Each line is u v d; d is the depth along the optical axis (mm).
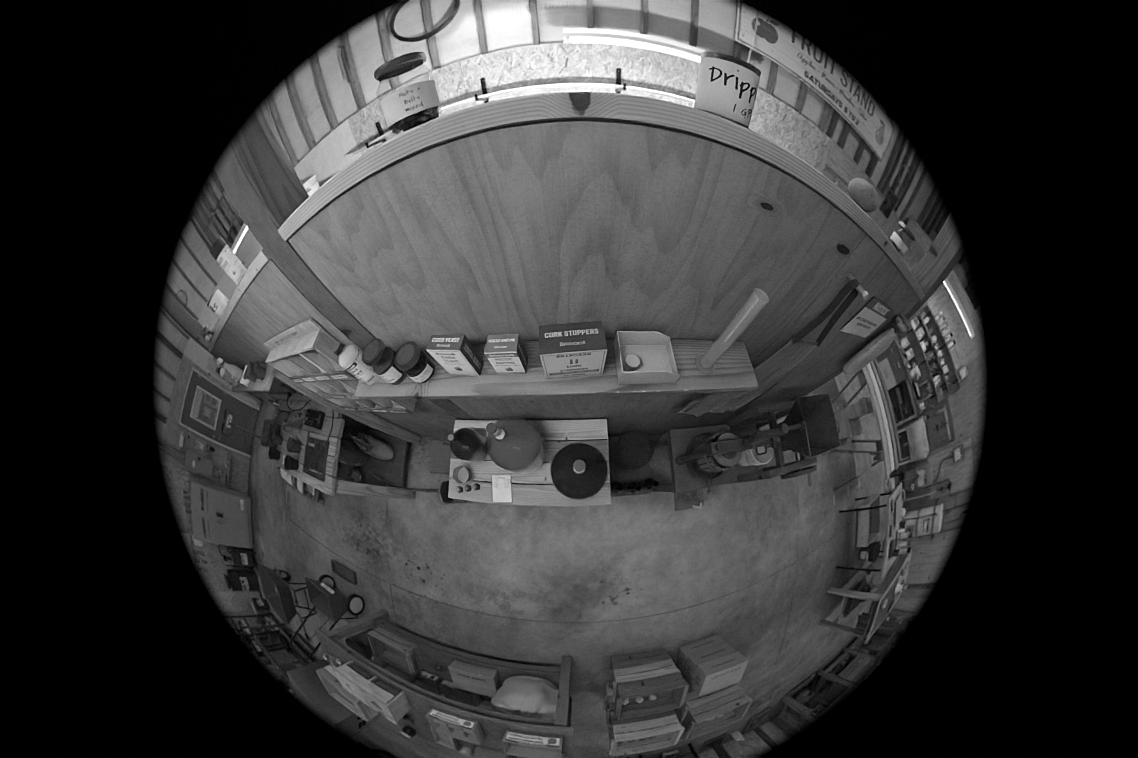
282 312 329
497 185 240
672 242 327
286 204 129
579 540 1477
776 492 1472
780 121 584
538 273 399
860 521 866
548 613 1221
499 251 348
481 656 984
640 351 560
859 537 790
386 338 540
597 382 536
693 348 567
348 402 865
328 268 284
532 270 392
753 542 1320
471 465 1152
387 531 1446
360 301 395
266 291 238
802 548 1171
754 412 1099
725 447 842
